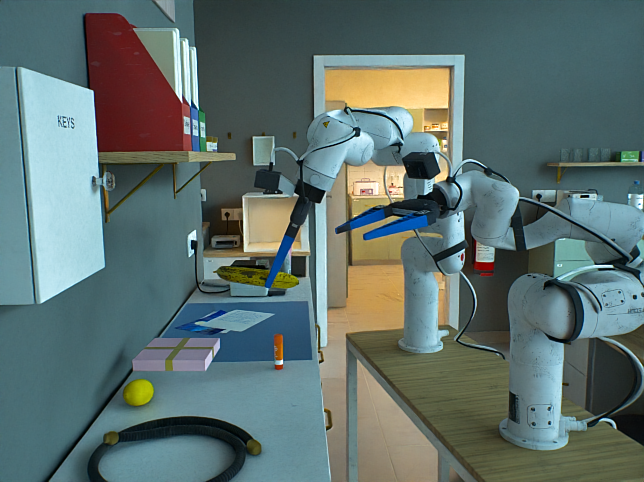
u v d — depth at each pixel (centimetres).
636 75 421.4
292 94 414.3
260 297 215.0
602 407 227.4
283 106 415.3
